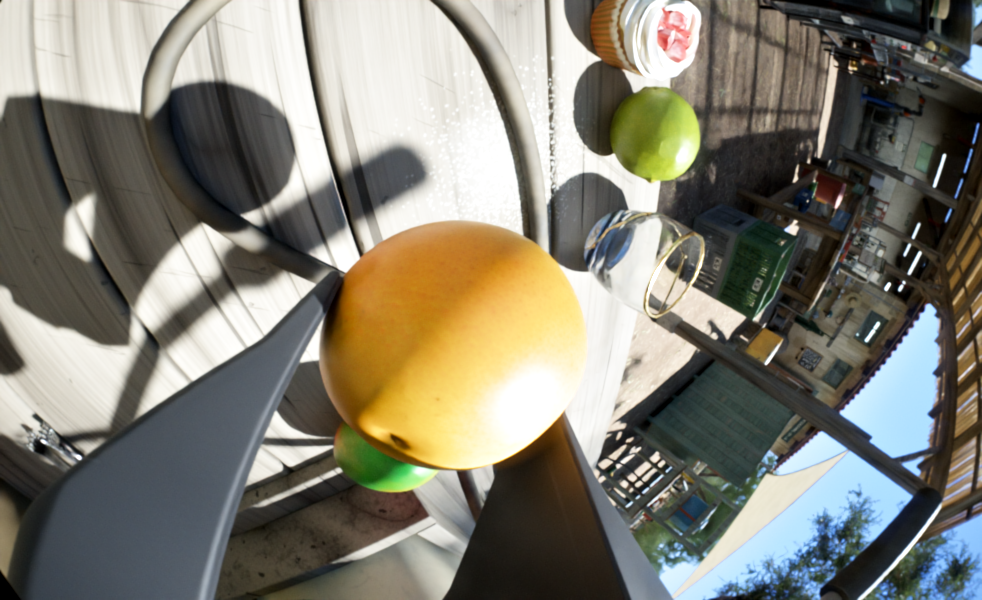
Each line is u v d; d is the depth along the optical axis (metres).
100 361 0.094
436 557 0.265
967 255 2.279
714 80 1.478
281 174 0.131
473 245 0.070
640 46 0.165
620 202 0.289
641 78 0.229
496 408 0.060
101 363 0.095
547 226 0.238
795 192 2.627
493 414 0.060
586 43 0.187
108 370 0.099
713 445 3.470
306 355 0.184
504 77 0.161
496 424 0.061
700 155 1.729
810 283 2.065
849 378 6.057
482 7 0.140
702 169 1.812
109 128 0.065
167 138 0.083
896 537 0.106
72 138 0.053
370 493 0.238
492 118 0.182
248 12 0.082
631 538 0.069
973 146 2.397
